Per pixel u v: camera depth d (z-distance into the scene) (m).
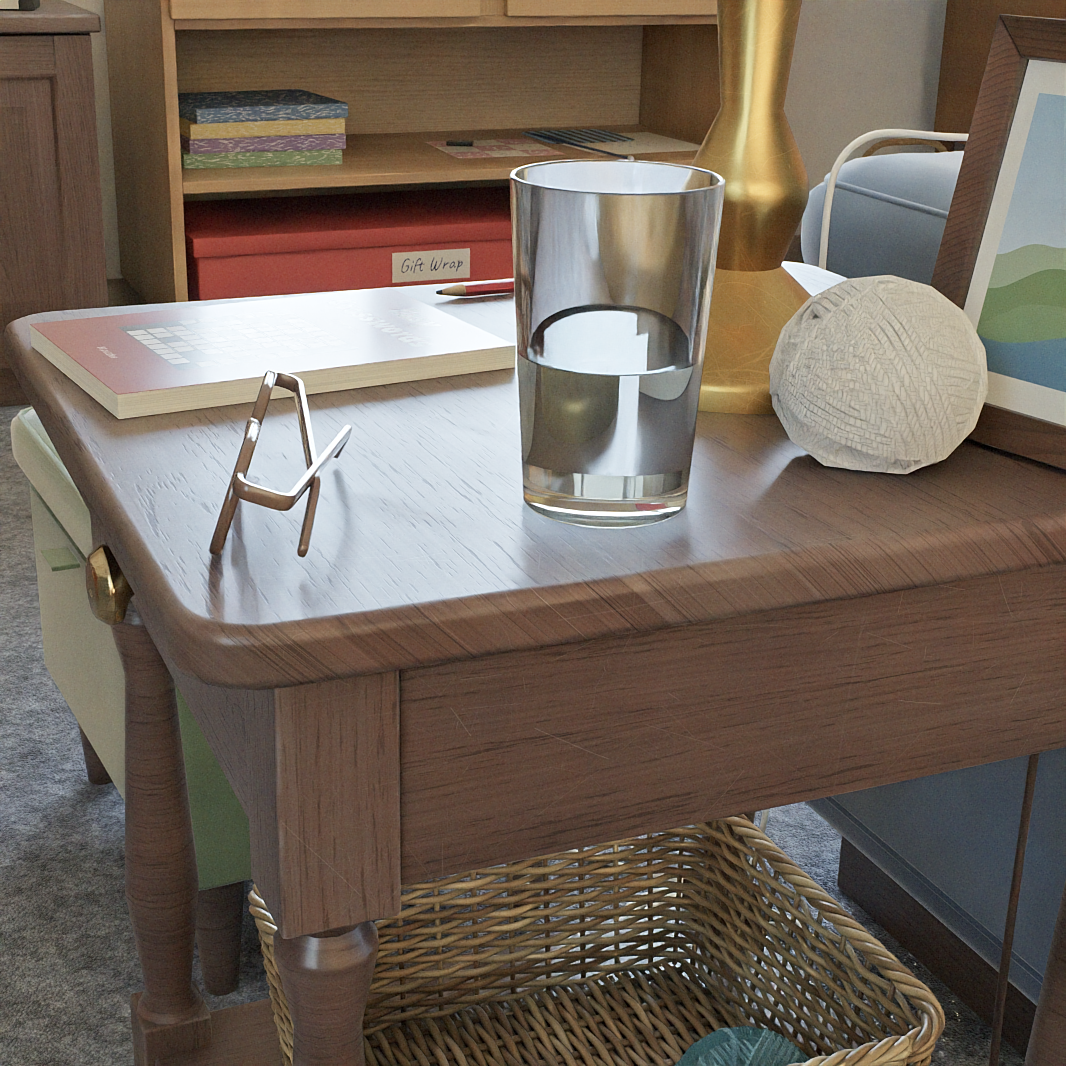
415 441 0.695
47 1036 1.253
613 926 1.048
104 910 1.407
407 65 3.213
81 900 1.420
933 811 1.160
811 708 0.662
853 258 1.235
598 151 3.040
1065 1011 0.797
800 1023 0.963
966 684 0.690
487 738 0.608
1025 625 0.692
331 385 0.759
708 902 1.049
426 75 3.234
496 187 3.278
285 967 0.619
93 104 2.586
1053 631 0.699
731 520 0.616
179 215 2.678
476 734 0.605
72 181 2.612
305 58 3.134
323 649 0.526
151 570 0.563
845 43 3.676
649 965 1.065
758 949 0.996
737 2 0.739
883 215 1.203
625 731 0.631
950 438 0.657
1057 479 0.667
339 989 0.619
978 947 1.223
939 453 0.661
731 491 0.646
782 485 0.653
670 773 0.645
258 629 0.520
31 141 2.571
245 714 0.608
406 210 3.027
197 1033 0.989
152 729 0.920
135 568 0.576
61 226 2.634
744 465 0.675
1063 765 1.029
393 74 3.208
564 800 0.630
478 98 3.289
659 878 1.055
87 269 2.665
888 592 0.658
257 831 0.613
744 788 0.662
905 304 0.651
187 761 1.195
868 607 0.656
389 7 2.681
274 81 3.125
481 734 0.606
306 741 0.574
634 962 1.062
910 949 1.369
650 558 0.579
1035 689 0.706
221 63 3.078
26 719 1.722
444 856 0.617
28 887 1.437
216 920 1.273
